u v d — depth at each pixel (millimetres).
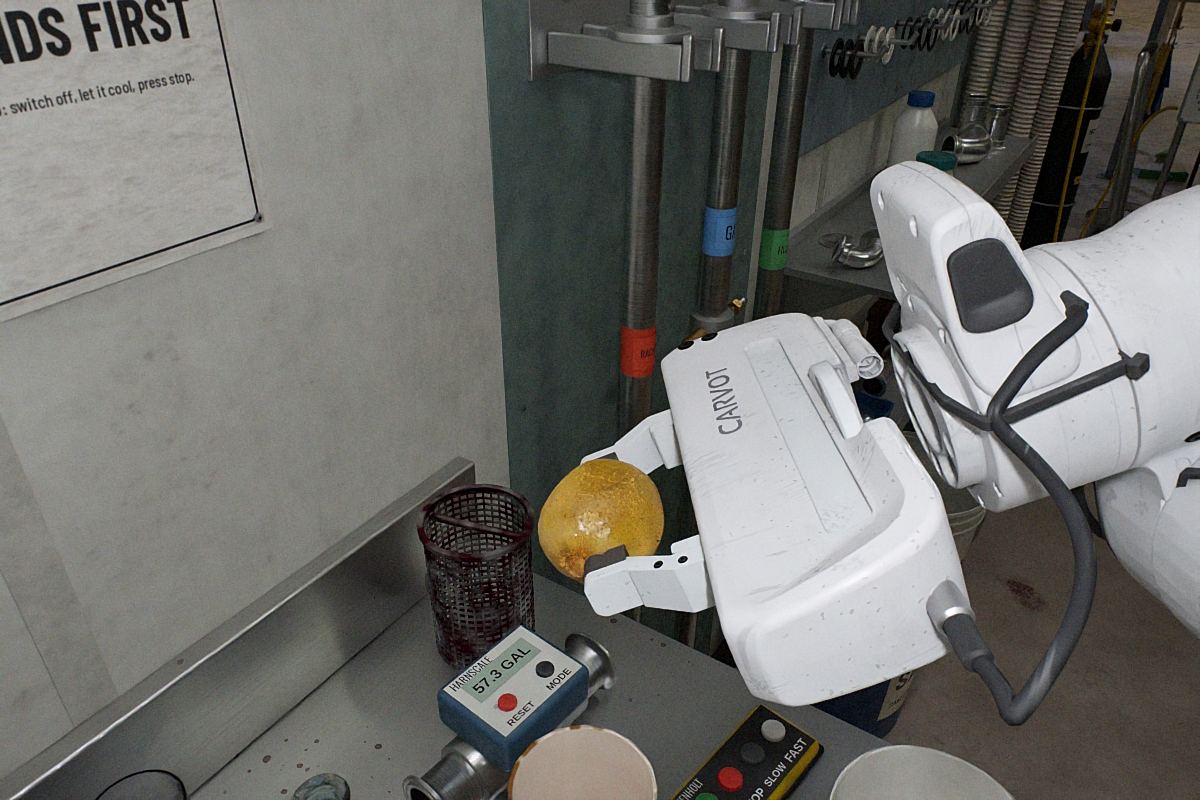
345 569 659
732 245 900
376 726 643
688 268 1060
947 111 1980
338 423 637
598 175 829
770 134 1156
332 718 649
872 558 242
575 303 863
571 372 896
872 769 546
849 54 1170
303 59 522
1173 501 312
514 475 862
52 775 497
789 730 618
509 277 758
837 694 257
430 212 653
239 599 607
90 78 421
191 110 468
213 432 547
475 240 707
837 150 1408
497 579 636
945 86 1894
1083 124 3154
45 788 496
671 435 374
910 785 555
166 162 465
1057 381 278
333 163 564
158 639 559
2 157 399
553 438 905
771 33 755
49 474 466
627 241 759
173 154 467
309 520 642
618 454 374
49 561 480
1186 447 308
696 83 939
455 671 688
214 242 504
